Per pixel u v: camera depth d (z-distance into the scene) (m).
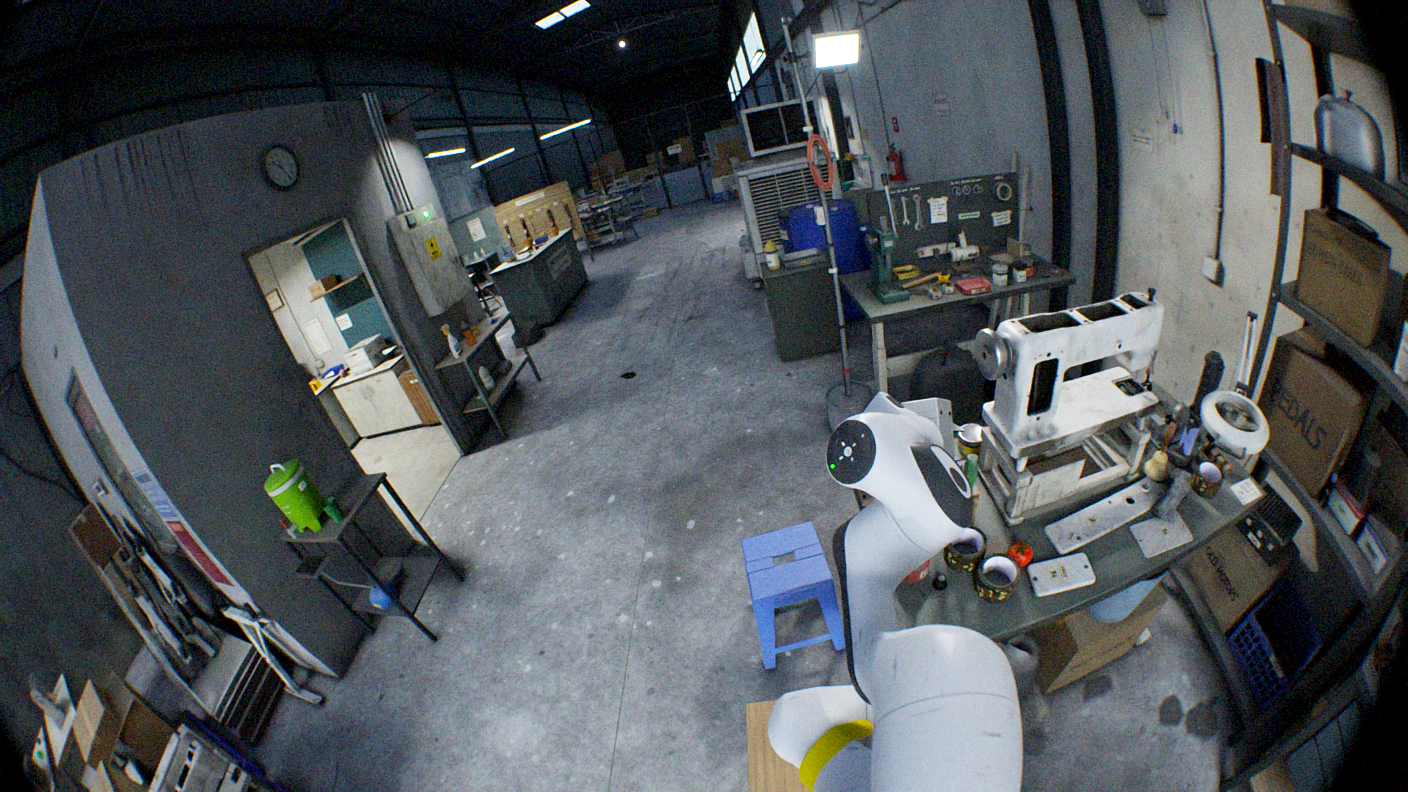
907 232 2.270
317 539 1.570
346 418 4.234
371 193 2.753
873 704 0.276
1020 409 0.795
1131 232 1.460
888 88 3.909
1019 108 2.041
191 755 0.668
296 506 1.534
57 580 1.074
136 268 1.031
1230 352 0.955
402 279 3.043
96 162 0.696
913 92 3.404
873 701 0.278
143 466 1.048
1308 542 0.461
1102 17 1.061
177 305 1.278
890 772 0.203
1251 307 0.802
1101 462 0.912
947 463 0.444
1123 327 0.696
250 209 1.722
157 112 2.499
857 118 5.164
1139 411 0.744
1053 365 0.769
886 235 1.934
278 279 3.935
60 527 1.305
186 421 1.287
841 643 1.468
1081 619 0.923
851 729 0.415
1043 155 1.988
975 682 0.221
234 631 1.899
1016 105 2.058
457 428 3.419
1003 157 2.424
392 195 2.988
